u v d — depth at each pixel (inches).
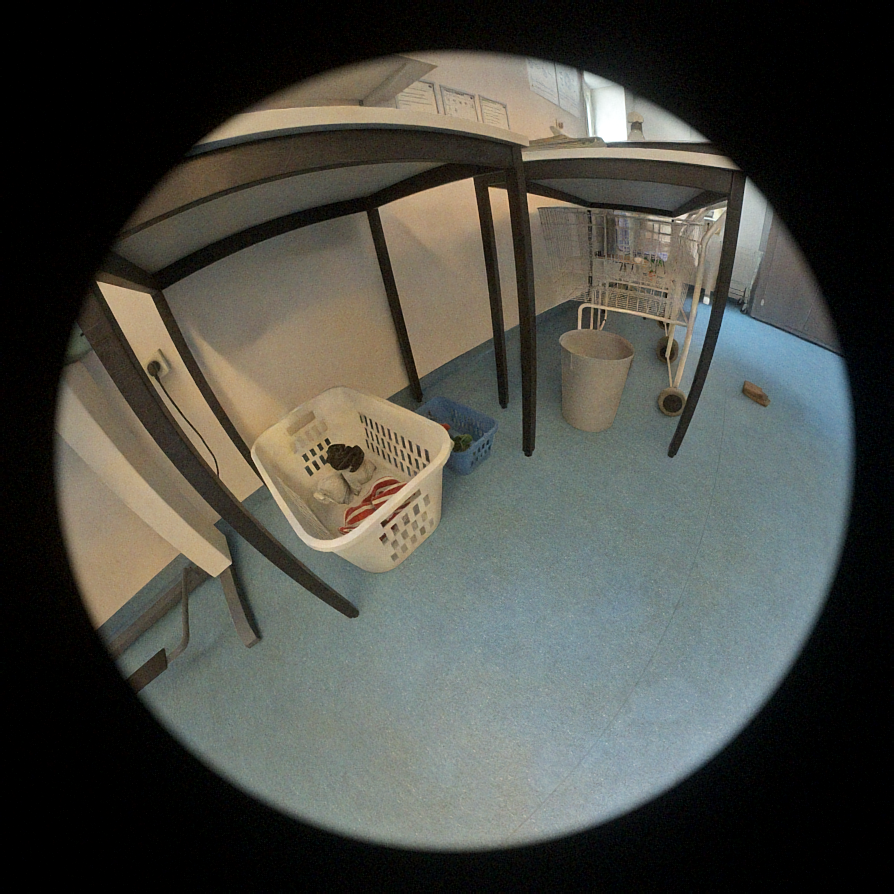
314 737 15.22
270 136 5.91
